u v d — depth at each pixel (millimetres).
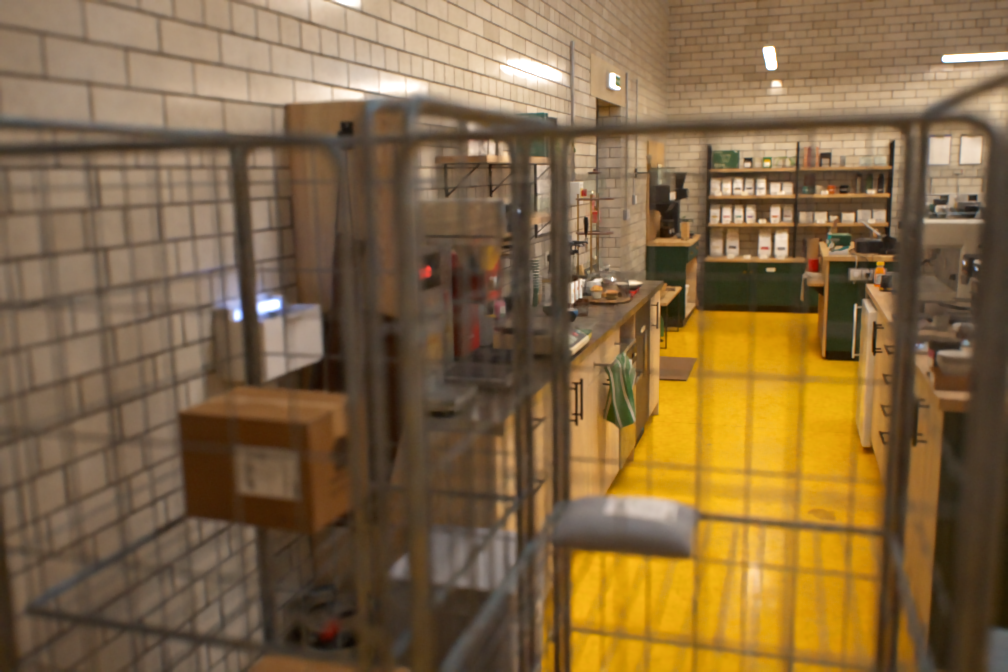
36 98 1811
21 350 1798
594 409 4090
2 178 1740
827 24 10190
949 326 4133
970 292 4134
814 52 10280
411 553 1229
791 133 999
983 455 991
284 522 1826
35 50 1805
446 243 1469
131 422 2109
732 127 1010
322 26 2894
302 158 2710
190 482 1889
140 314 2125
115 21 2014
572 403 3658
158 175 1847
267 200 2624
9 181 1756
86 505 1981
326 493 1842
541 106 5440
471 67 4239
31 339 1820
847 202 10446
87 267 1959
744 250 10884
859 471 4984
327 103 2655
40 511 1858
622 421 1116
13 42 1753
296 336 2502
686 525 1706
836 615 3389
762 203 10729
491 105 4539
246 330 2158
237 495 1309
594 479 1139
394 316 2708
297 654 1368
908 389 1731
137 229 2105
